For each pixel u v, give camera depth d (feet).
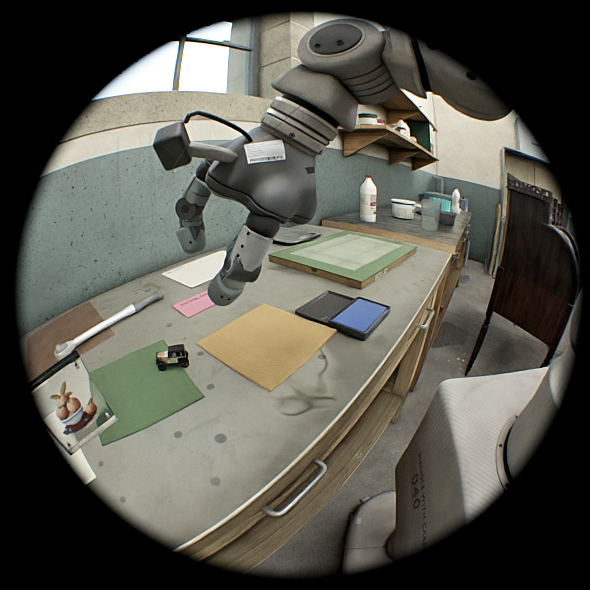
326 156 4.087
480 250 11.401
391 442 3.582
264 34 2.606
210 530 0.470
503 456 0.584
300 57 0.418
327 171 4.229
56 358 1.065
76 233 1.605
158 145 0.346
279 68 2.873
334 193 4.575
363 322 1.422
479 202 10.460
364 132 3.928
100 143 1.466
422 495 0.841
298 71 0.452
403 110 5.087
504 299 3.652
